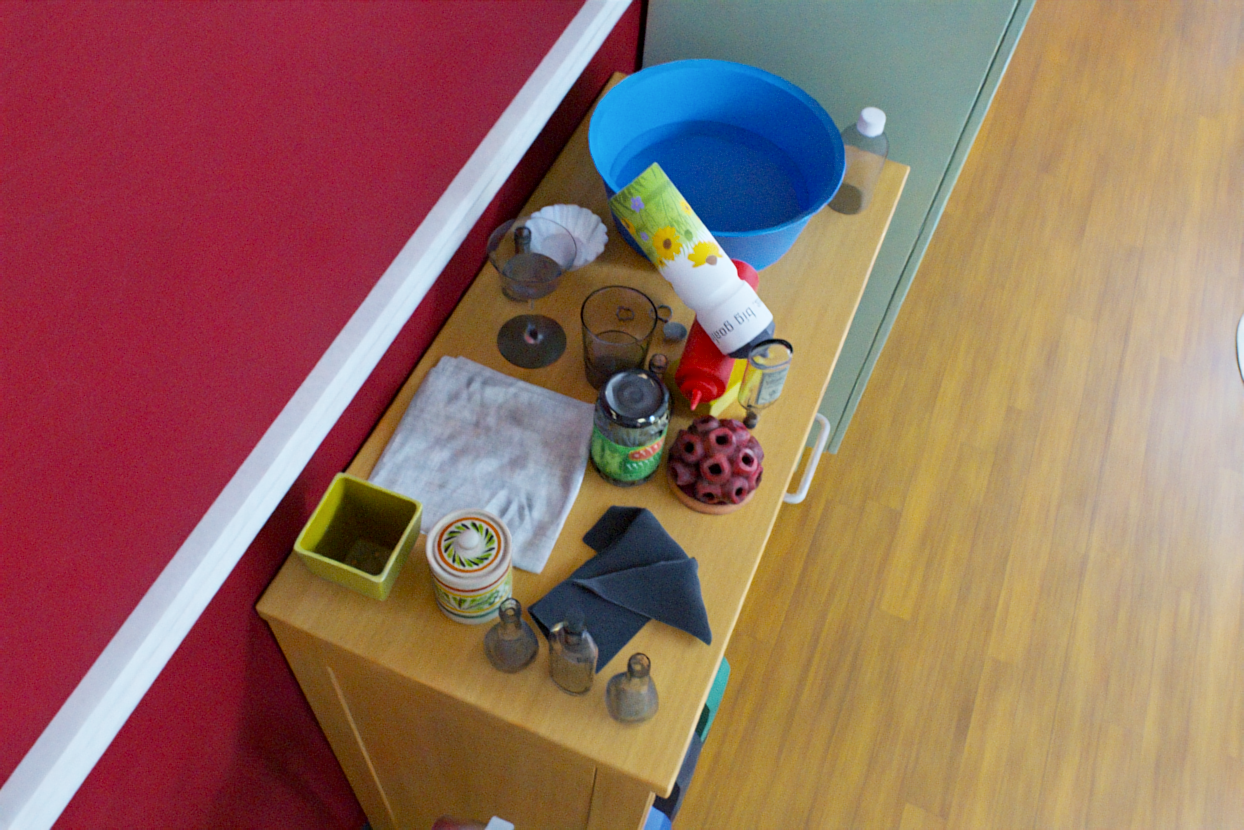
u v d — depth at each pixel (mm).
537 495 1083
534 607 1008
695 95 1341
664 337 1213
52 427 650
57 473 670
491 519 963
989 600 2056
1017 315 2468
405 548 972
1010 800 1844
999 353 2401
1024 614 2044
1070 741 1910
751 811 1807
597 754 945
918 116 1442
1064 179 2736
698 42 1491
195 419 798
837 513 2143
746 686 1930
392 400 1153
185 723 967
